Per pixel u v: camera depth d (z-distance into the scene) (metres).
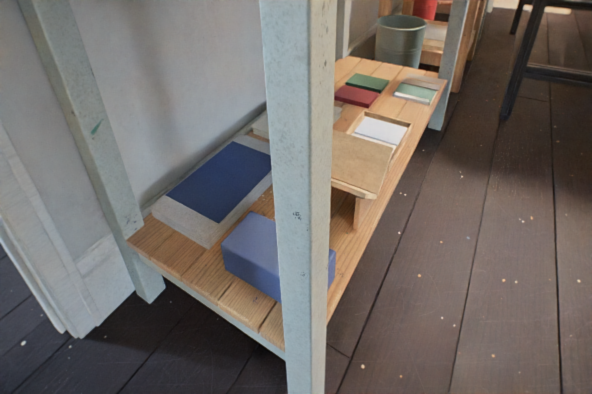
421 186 1.234
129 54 0.766
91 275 0.796
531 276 0.925
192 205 0.804
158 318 0.856
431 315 0.845
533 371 0.741
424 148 1.407
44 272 0.702
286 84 0.323
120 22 0.730
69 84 0.588
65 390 0.734
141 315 0.864
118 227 0.753
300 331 0.520
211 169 0.911
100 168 0.675
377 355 0.774
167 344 0.805
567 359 0.758
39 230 0.674
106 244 0.811
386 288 0.907
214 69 1.010
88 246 0.791
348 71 1.498
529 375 0.735
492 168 1.294
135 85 0.797
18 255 0.703
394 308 0.862
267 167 0.911
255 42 1.148
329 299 0.643
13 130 0.609
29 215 0.651
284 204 0.405
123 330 0.834
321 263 0.466
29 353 0.797
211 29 0.962
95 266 0.804
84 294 0.788
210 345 0.801
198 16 0.910
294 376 0.603
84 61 0.601
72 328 0.806
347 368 0.773
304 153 0.350
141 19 0.771
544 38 2.437
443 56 1.364
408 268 0.954
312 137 0.340
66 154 0.699
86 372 0.761
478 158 1.345
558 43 2.349
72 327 0.806
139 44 0.781
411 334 0.810
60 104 0.627
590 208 1.117
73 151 0.709
